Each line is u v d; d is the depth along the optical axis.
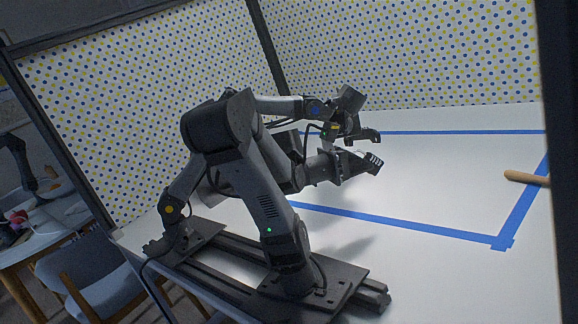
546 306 0.589
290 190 0.736
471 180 0.946
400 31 1.374
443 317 0.635
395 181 1.066
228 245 1.005
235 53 1.745
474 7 1.175
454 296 0.664
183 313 2.179
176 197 1.022
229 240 1.014
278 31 1.773
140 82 1.464
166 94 1.537
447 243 0.783
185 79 1.588
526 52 1.143
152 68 1.492
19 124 3.538
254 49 1.815
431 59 1.351
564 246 0.242
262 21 1.788
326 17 1.556
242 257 0.982
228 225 1.177
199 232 1.100
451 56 1.298
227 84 1.727
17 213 2.147
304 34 1.678
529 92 1.194
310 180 0.837
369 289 0.700
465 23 1.215
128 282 1.747
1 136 2.253
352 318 0.698
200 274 0.920
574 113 0.202
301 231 0.693
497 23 1.155
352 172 0.879
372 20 1.426
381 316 0.680
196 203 1.414
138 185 1.484
